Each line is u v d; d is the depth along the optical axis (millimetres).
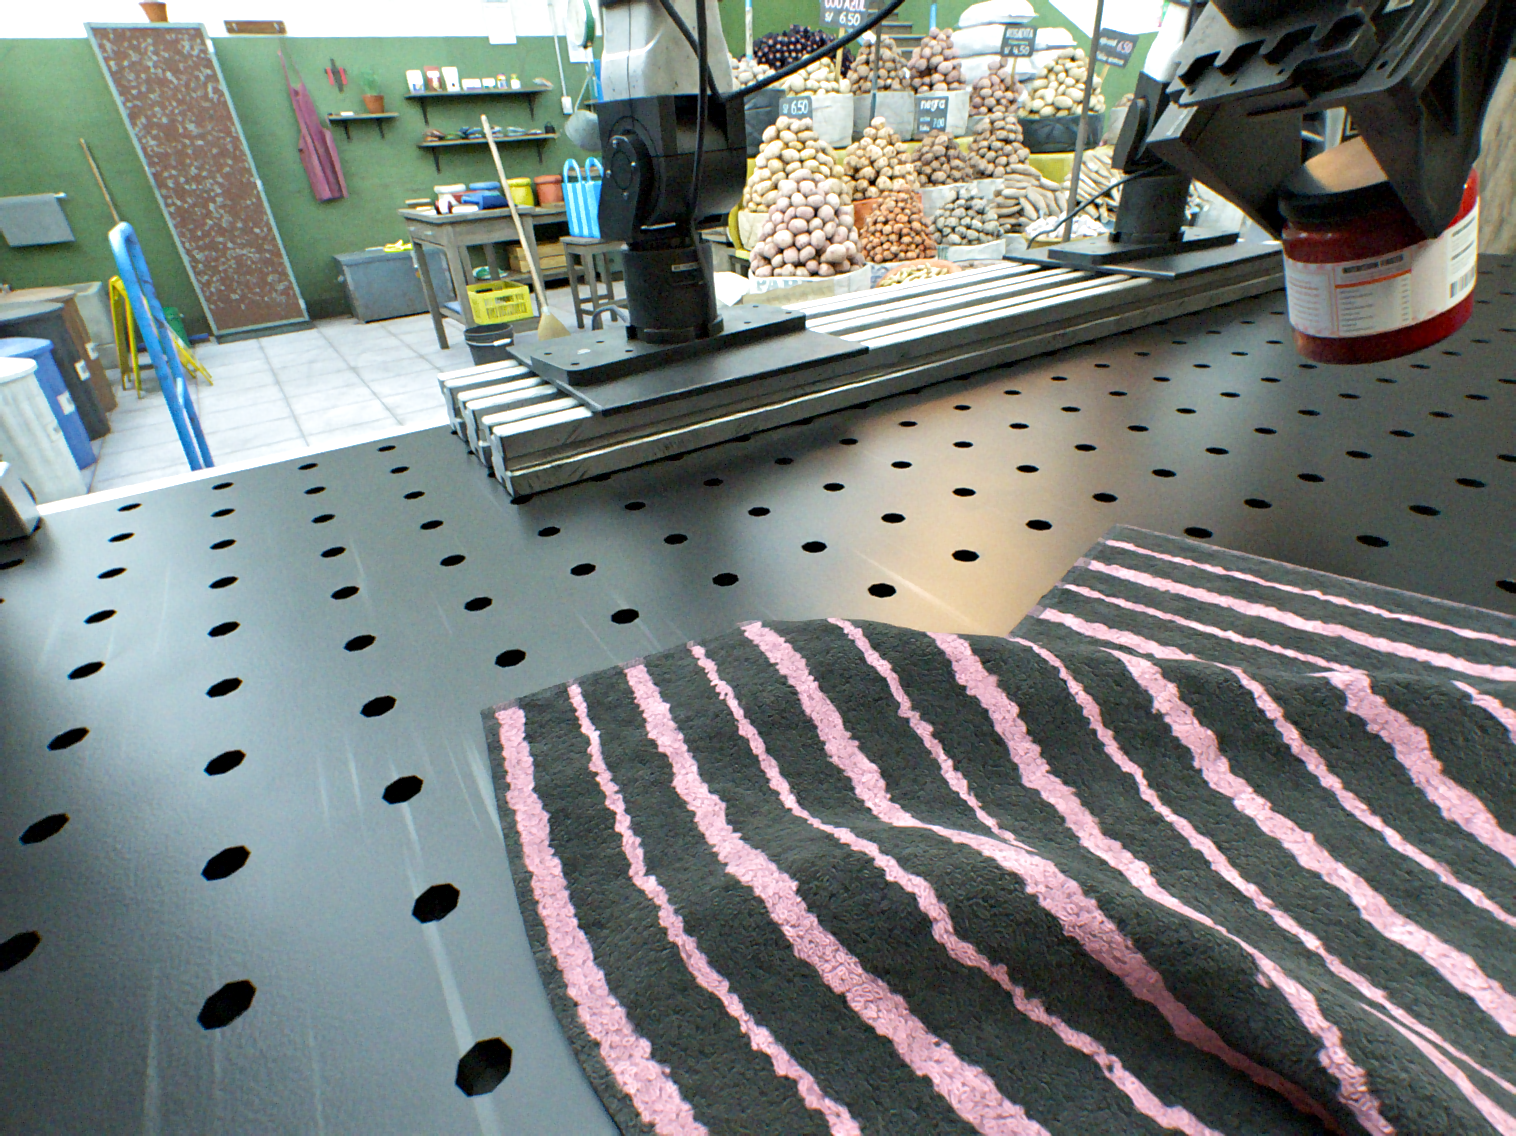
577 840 218
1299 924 183
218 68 4779
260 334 5487
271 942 201
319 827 234
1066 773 224
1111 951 157
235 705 290
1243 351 606
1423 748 212
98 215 5055
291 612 347
